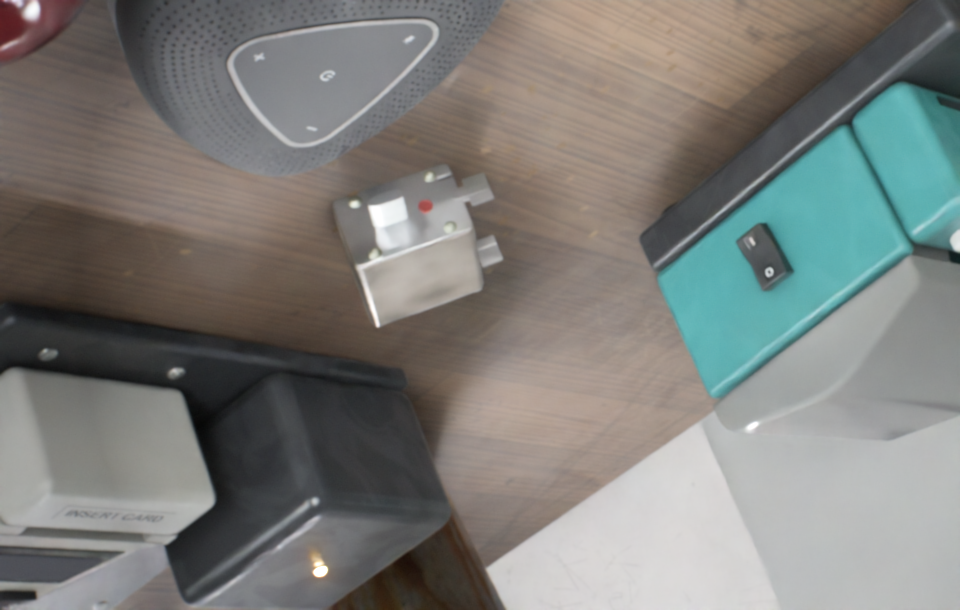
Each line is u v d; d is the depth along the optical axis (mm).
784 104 807
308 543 792
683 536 3385
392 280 735
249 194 703
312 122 618
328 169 710
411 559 902
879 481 2643
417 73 619
